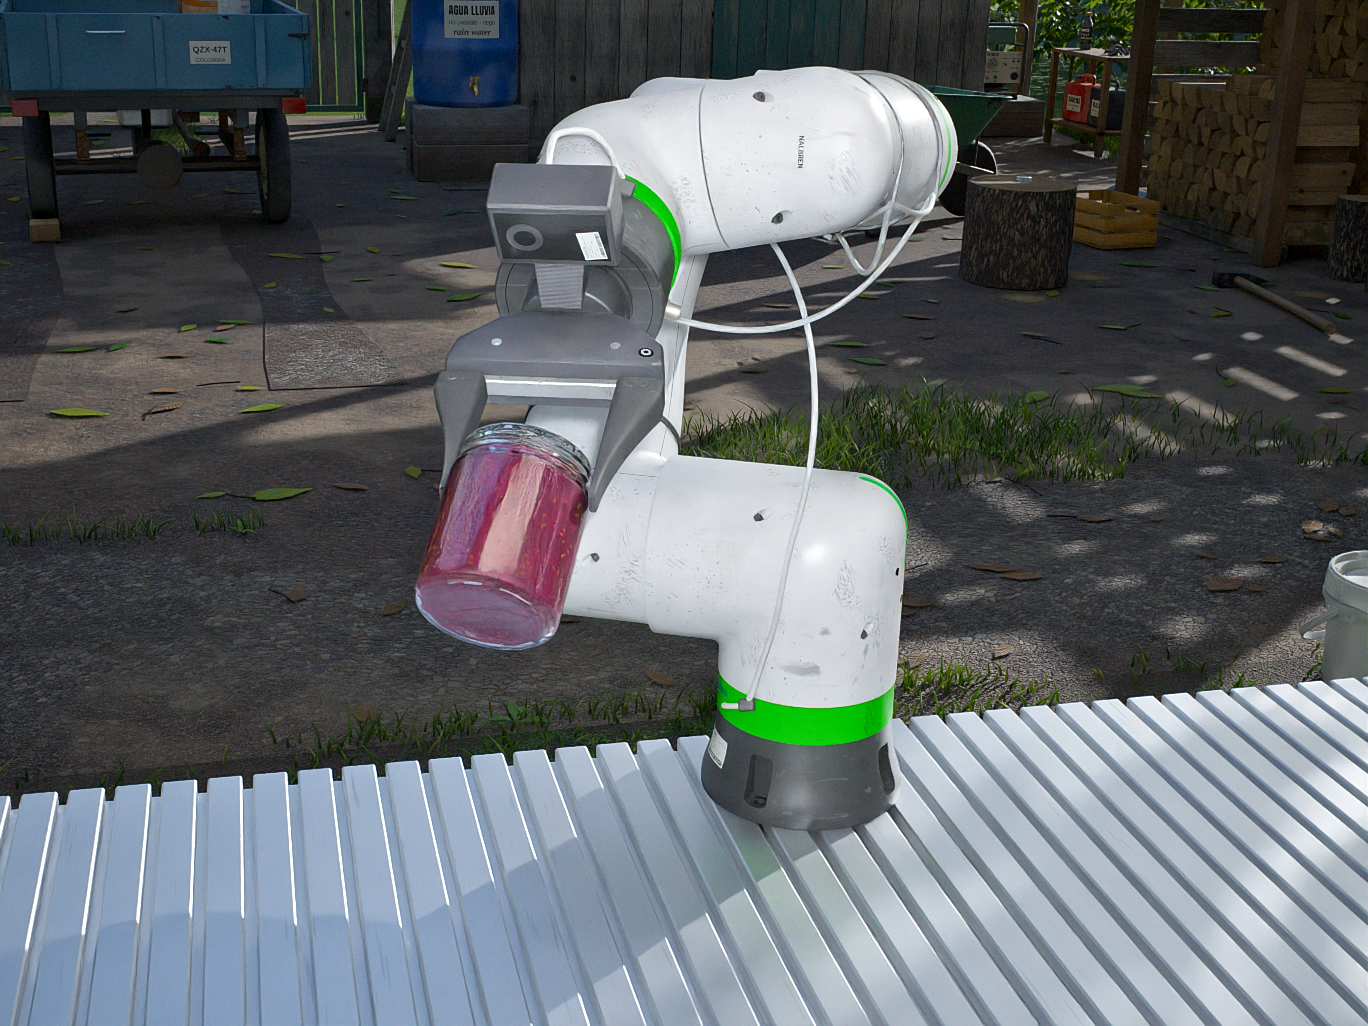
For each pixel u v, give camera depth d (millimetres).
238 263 6946
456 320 6105
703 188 1035
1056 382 5529
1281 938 1162
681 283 1396
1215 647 3525
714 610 1236
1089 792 1331
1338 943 1156
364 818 1261
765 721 1255
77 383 5181
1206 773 1374
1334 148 7587
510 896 1170
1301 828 1287
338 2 11180
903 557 1250
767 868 1212
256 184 8852
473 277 6816
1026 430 4998
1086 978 1096
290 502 4216
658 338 1352
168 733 3028
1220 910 1176
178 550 3875
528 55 9402
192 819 1252
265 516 4115
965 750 1393
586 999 1080
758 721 1259
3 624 3456
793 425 4824
